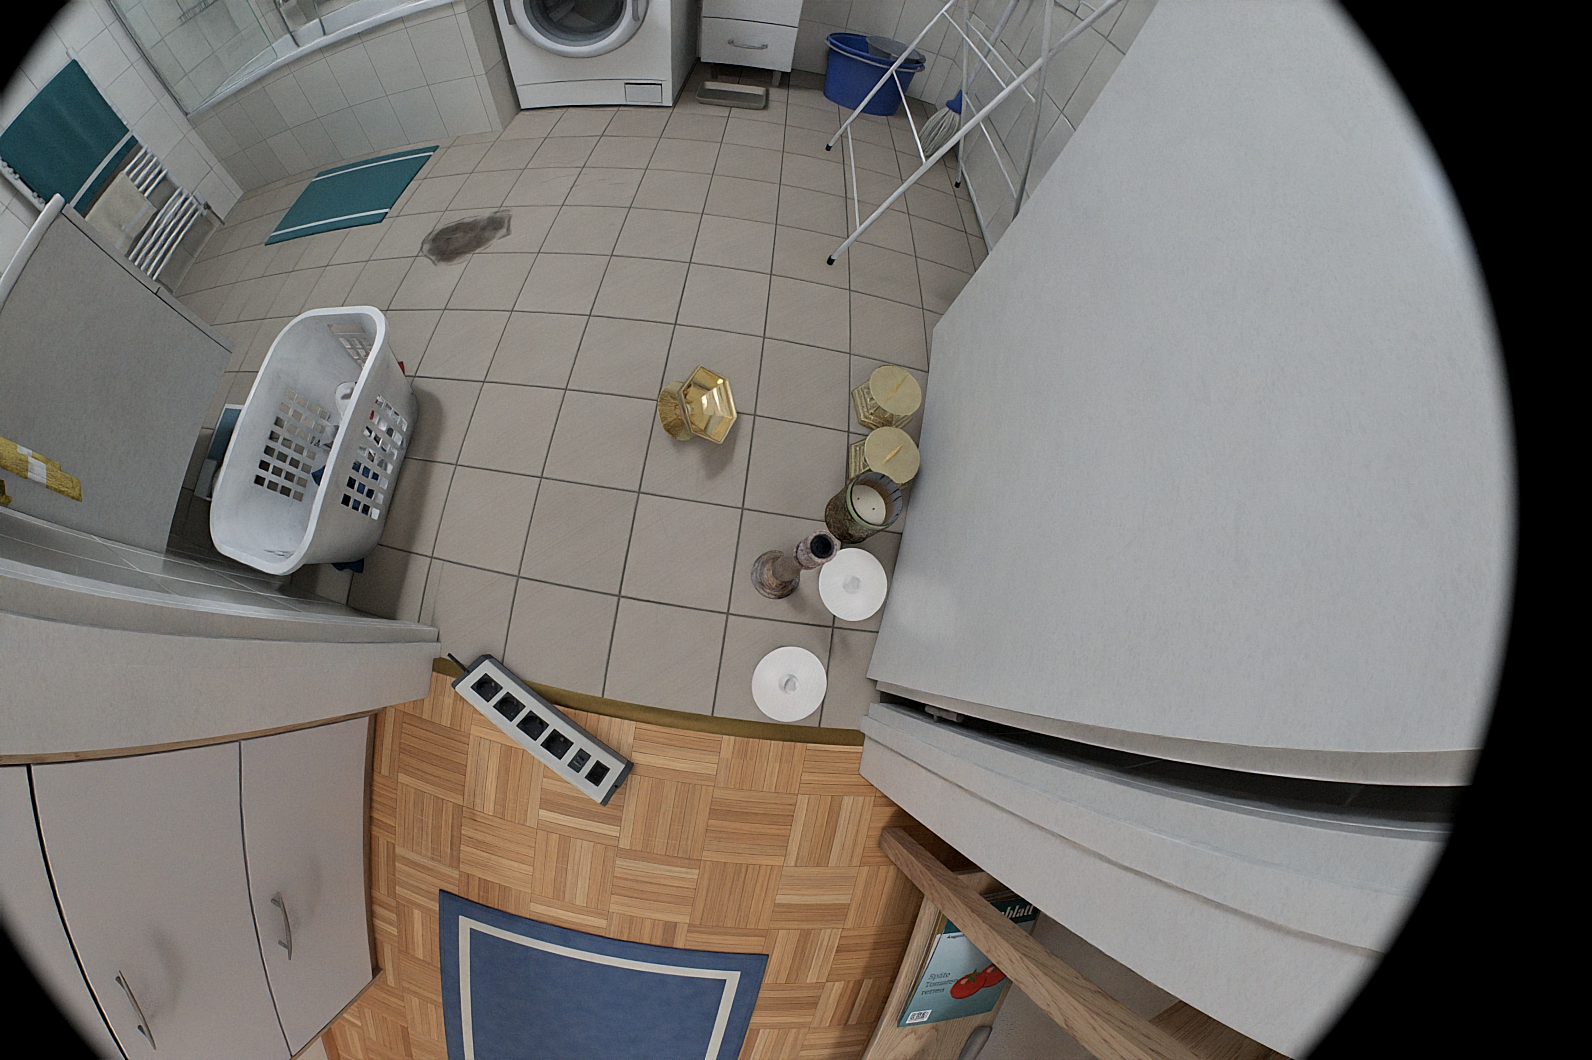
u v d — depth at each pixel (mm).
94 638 144
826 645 821
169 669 230
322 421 847
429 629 765
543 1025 563
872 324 1010
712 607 834
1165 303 272
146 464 428
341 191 1148
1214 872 108
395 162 1180
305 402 921
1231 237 176
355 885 567
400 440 858
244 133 912
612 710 777
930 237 1113
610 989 608
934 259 1087
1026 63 722
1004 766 384
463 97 1057
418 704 760
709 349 972
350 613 711
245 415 634
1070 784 283
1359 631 68
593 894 679
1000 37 798
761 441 920
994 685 427
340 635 513
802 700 784
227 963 206
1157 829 175
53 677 98
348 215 1104
